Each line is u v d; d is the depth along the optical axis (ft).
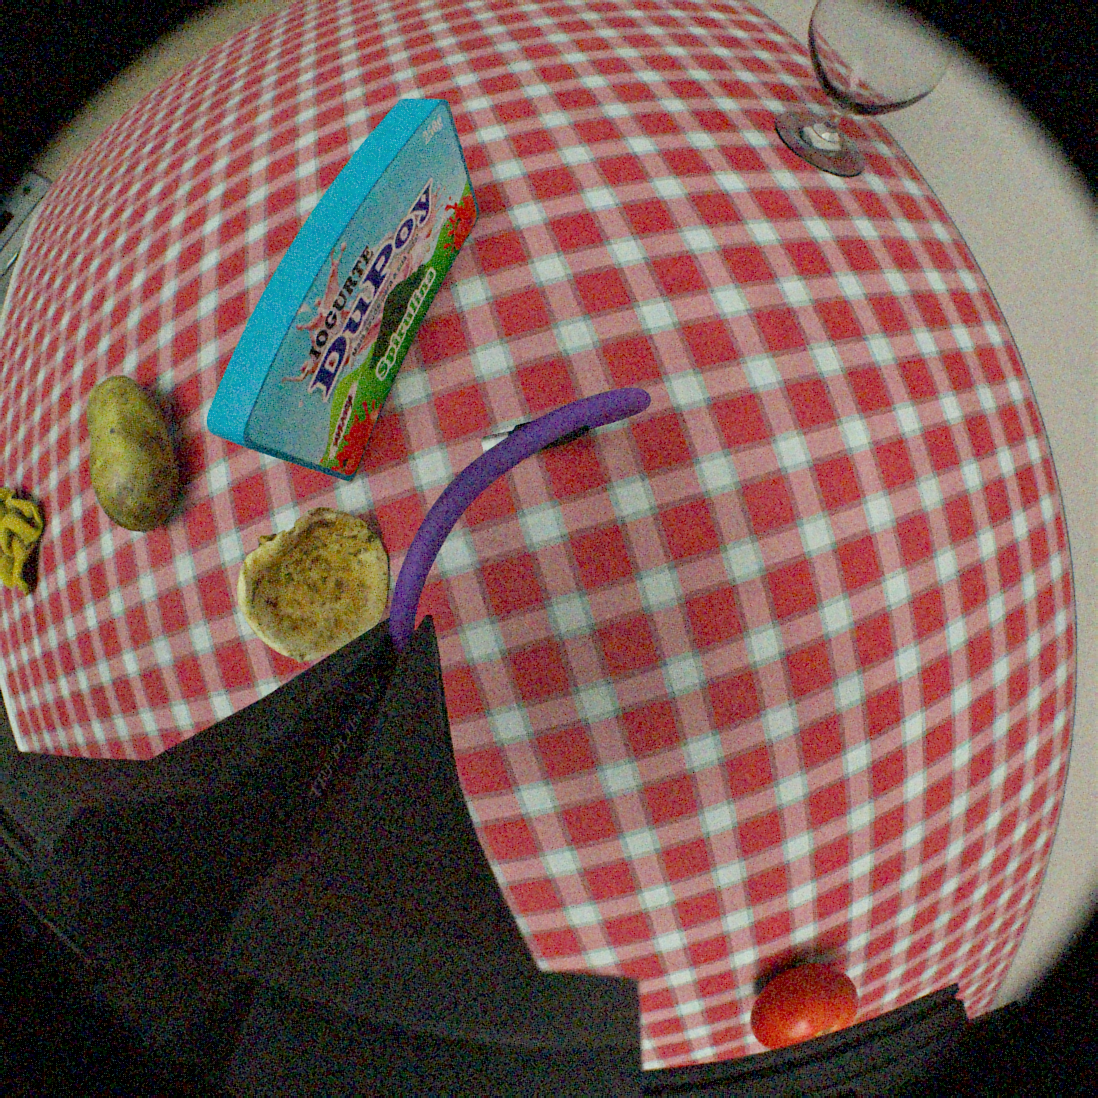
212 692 0.621
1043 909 0.477
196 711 0.624
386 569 0.595
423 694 0.220
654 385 0.588
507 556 0.597
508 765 0.595
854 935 0.560
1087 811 0.432
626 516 0.589
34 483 0.661
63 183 0.706
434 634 0.297
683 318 0.586
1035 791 0.537
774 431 0.580
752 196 0.580
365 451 0.608
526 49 0.603
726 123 0.582
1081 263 0.300
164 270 0.639
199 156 0.645
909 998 0.541
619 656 0.589
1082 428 0.443
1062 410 0.483
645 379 0.589
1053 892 0.464
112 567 0.637
